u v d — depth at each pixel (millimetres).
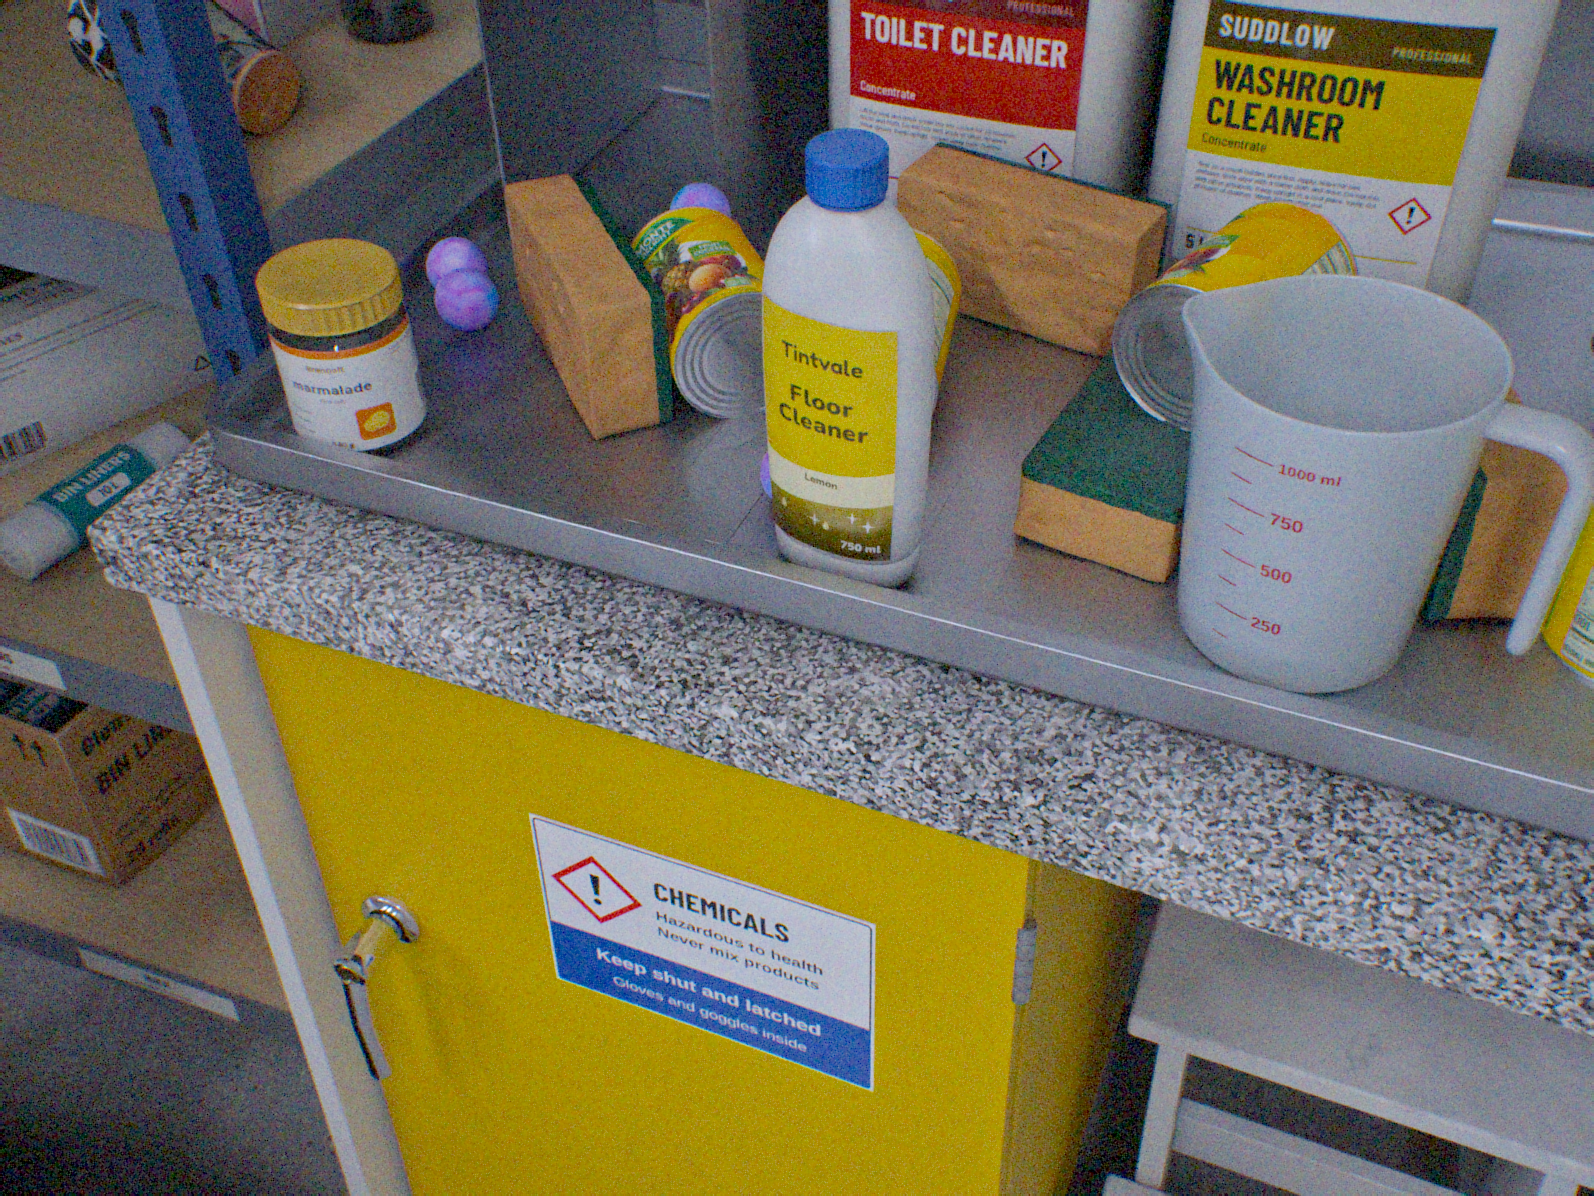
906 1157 1003
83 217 987
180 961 1569
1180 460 793
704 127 1179
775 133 1045
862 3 949
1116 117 949
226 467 875
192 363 1563
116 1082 1649
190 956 1573
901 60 958
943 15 933
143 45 887
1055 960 977
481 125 1168
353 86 1125
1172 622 773
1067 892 956
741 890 908
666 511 843
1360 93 872
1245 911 687
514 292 1010
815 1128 1025
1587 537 718
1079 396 832
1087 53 919
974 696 745
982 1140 960
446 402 921
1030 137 956
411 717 931
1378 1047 1119
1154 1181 1294
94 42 1053
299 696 961
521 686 788
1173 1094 1232
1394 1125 1592
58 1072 1660
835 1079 984
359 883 1063
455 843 992
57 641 1308
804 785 750
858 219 678
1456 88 855
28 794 1584
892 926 874
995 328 972
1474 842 679
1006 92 945
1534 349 943
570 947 1011
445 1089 1187
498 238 1061
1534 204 1034
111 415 1524
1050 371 936
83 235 997
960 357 949
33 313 1436
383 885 1053
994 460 873
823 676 756
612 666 763
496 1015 1097
